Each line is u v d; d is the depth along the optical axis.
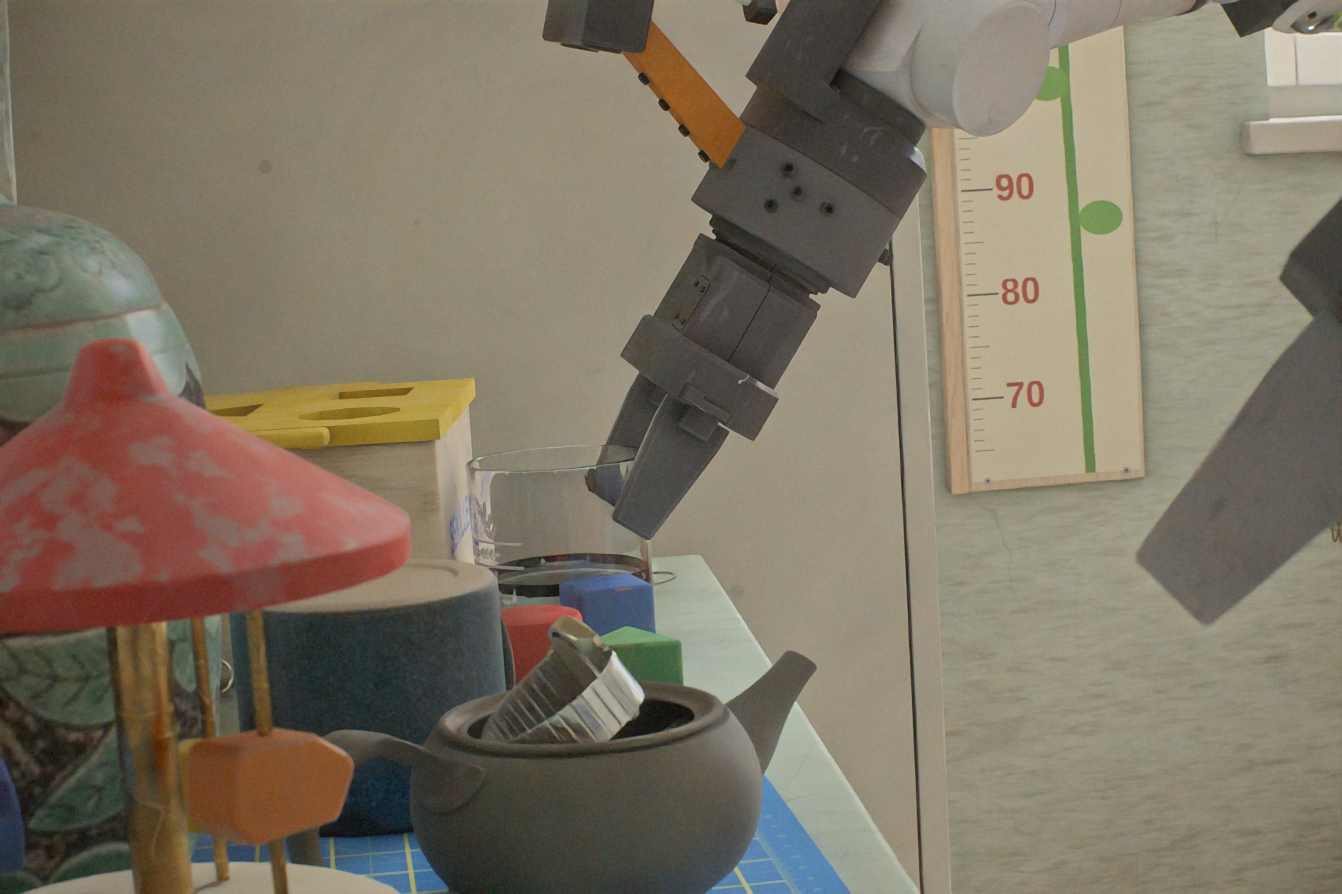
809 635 1.577
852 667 1.582
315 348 1.527
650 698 0.828
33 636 0.662
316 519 0.537
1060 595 2.573
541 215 1.531
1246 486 0.494
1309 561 2.595
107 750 0.680
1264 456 0.493
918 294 1.561
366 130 1.515
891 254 1.207
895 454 1.569
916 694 1.590
